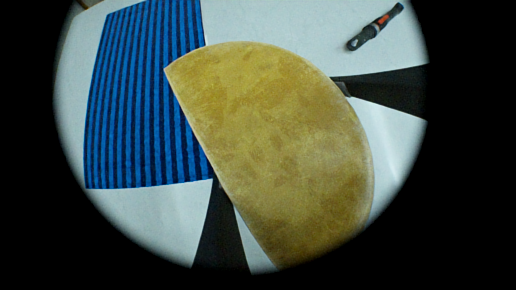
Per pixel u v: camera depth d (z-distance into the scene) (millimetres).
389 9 428
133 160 352
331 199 55
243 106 80
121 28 514
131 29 505
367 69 371
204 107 85
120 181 337
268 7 473
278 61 85
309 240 51
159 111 389
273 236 55
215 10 492
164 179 331
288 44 420
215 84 89
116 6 572
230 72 90
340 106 69
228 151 73
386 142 309
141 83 424
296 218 56
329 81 75
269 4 477
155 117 385
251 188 64
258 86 82
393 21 412
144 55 457
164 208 313
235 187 66
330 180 58
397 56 373
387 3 437
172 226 298
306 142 66
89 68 476
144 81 425
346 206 53
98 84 442
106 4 590
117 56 471
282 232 55
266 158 68
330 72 380
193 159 341
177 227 297
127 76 438
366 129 324
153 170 340
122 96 417
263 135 72
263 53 89
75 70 484
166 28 484
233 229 53
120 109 404
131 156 356
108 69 457
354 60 383
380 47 388
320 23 433
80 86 455
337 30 419
